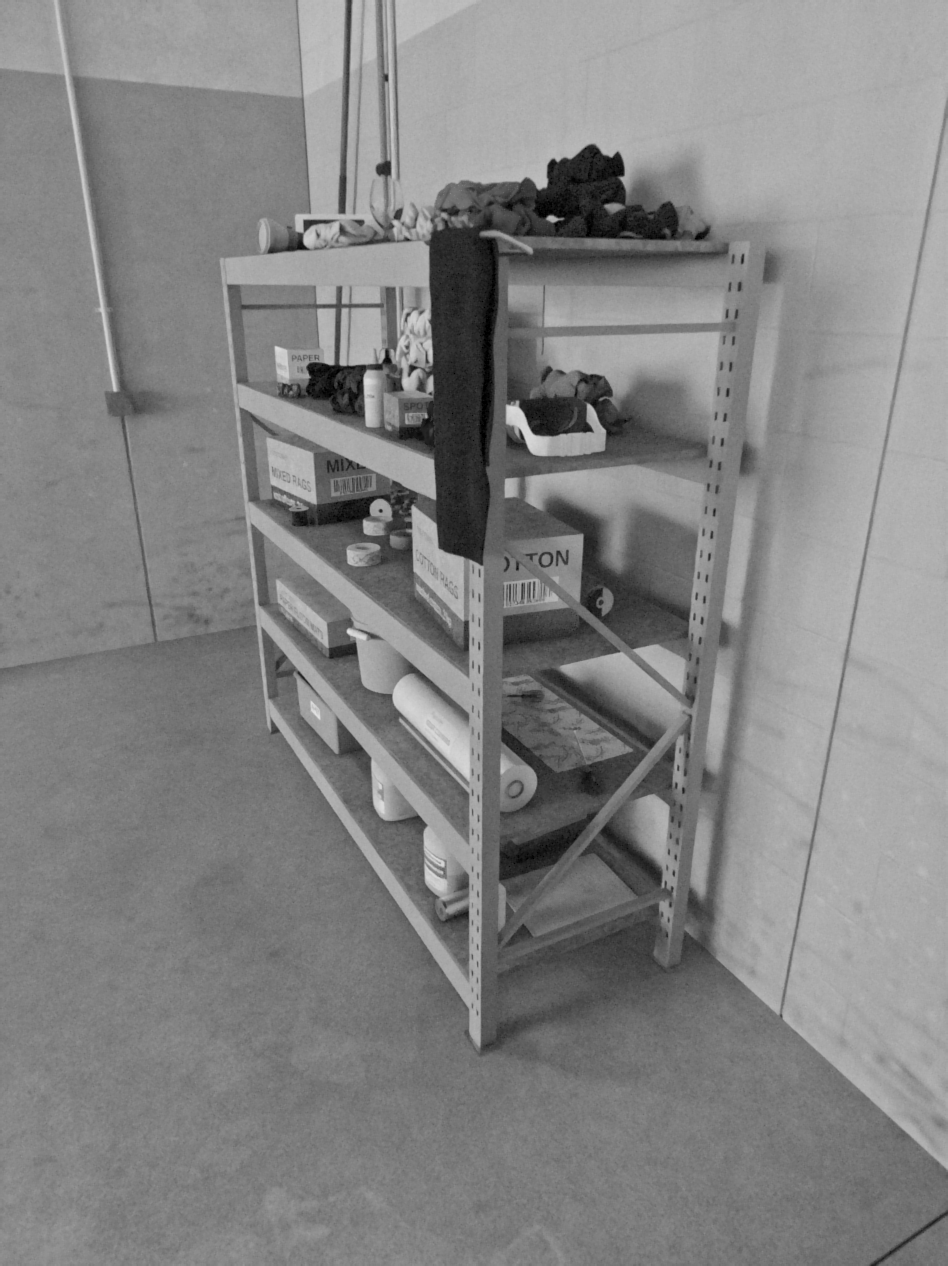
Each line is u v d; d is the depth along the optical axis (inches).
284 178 157.74
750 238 72.20
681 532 86.38
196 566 174.57
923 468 62.22
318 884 105.35
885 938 72.93
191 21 143.12
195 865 108.74
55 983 90.46
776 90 67.38
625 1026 85.33
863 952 75.32
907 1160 72.35
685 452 72.04
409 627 80.18
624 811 104.53
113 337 153.70
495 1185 70.31
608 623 80.96
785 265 69.58
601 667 103.35
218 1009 87.26
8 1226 67.21
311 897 103.12
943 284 58.48
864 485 66.79
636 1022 85.79
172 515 168.93
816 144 65.13
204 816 118.69
